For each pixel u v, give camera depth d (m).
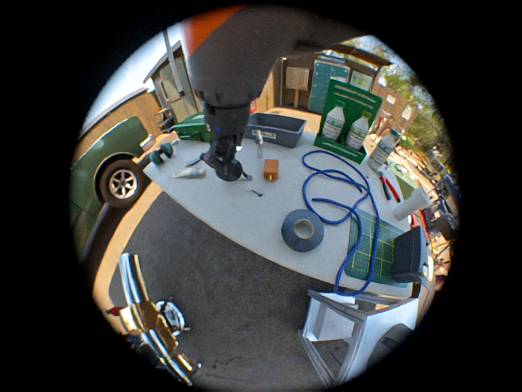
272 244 0.216
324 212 0.249
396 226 0.206
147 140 1.040
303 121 0.415
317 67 1.634
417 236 0.110
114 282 0.483
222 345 0.430
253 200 0.273
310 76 2.172
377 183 0.299
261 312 0.617
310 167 0.315
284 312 0.610
